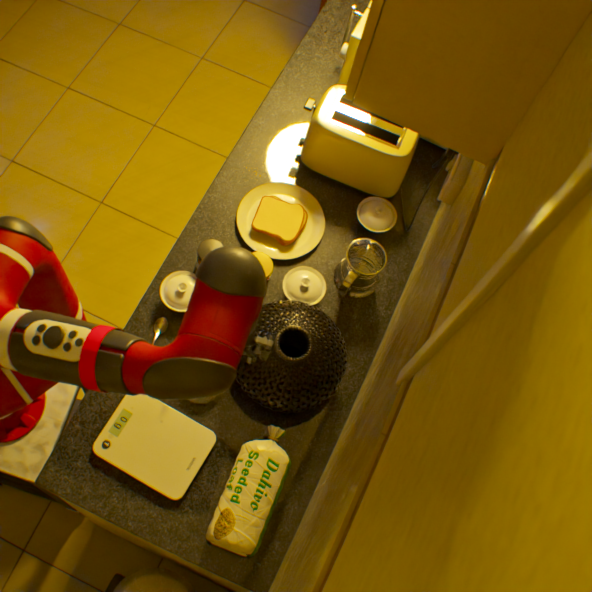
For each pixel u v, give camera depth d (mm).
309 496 1571
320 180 1882
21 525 2258
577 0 909
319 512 1292
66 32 3031
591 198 549
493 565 398
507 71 1073
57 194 2726
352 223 1845
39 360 952
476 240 1048
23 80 2909
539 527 363
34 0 3083
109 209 2729
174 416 1584
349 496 1028
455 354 811
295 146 1913
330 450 1616
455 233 1268
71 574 2221
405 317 1444
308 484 1581
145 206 2754
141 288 2625
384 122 1745
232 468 1574
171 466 1541
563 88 883
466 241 1147
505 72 1077
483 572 408
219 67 3051
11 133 2805
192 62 3045
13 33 2998
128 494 1524
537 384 479
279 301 1626
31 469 1680
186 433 1573
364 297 1771
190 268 1742
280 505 1556
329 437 1627
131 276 2638
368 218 1794
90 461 1540
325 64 2035
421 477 686
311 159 1838
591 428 359
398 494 751
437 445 686
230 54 3086
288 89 1984
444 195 1564
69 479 1519
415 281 1588
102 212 2721
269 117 1939
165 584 1902
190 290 1659
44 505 2293
